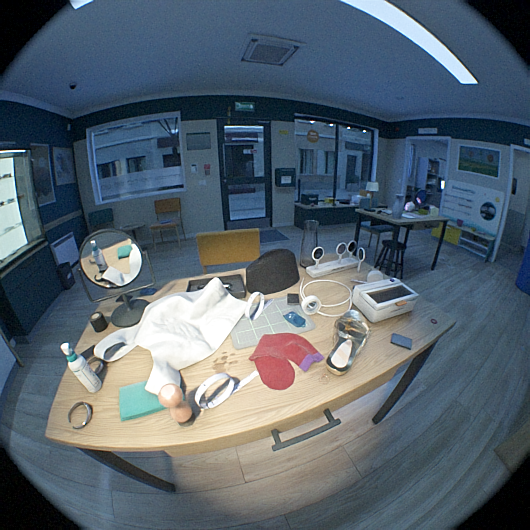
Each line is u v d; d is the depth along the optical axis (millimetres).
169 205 3326
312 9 943
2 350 645
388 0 575
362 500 471
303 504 503
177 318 538
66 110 1837
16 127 894
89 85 1518
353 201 4630
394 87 2282
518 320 1177
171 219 3329
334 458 695
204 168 3402
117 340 444
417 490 420
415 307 595
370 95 2835
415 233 3922
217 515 446
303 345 490
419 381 1001
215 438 286
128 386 347
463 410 714
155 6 679
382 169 4635
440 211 3462
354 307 624
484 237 2365
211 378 323
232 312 584
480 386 801
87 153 2542
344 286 742
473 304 1592
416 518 270
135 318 559
